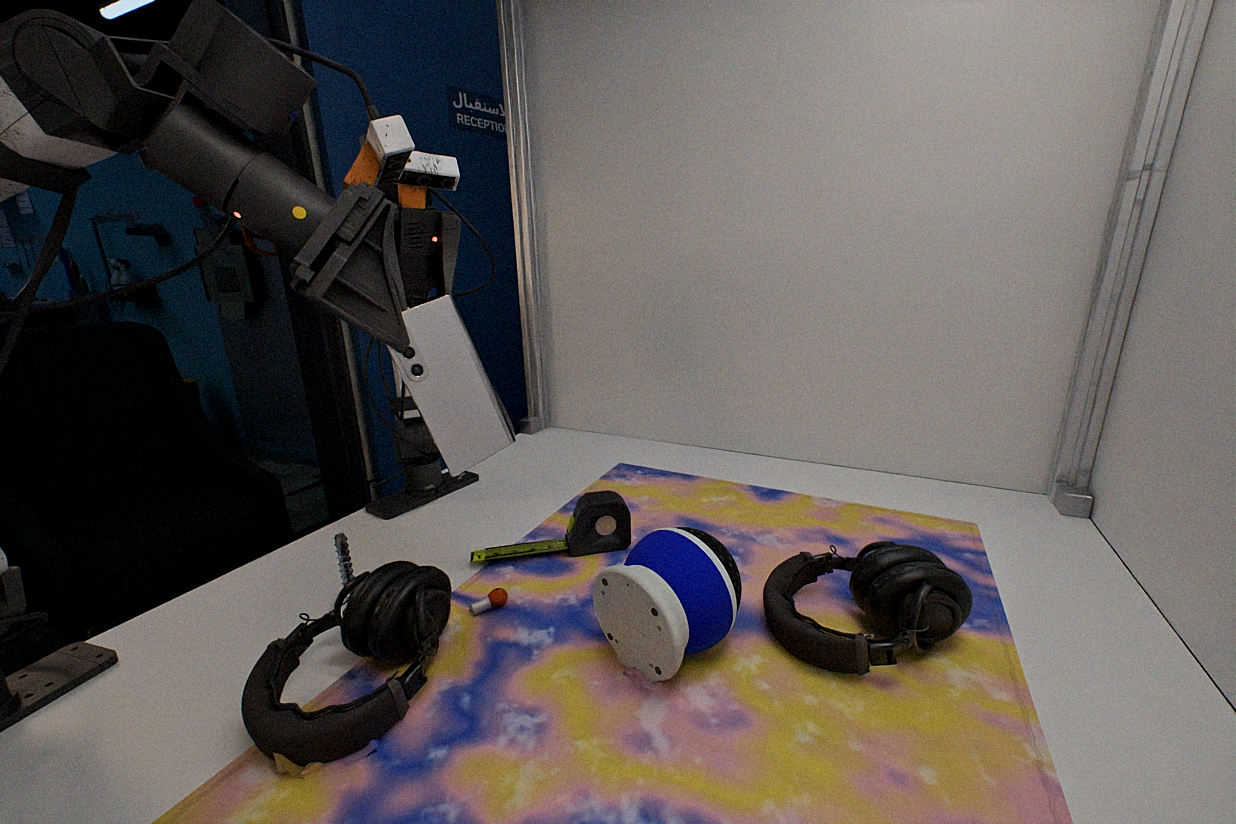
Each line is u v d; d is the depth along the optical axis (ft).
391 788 1.403
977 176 2.759
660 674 1.648
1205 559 1.797
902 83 2.801
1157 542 2.088
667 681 1.722
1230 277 1.844
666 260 3.619
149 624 2.090
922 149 2.833
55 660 1.870
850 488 3.114
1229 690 1.630
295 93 1.245
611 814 1.320
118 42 1.126
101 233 11.756
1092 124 2.527
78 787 1.449
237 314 9.886
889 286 3.060
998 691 1.663
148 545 4.283
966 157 2.760
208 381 11.380
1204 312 1.964
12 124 1.150
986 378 2.965
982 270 2.849
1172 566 1.975
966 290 2.903
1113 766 1.429
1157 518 2.107
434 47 4.855
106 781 1.462
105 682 1.807
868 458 3.356
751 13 3.028
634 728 1.555
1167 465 2.079
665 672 1.626
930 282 2.967
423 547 2.584
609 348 3.998
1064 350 2.783
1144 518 2.201
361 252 1.431
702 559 1.702
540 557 2.462
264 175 1.269
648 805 1.334
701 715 1.594
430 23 4.795
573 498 3.066
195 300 10.788
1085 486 2.785
